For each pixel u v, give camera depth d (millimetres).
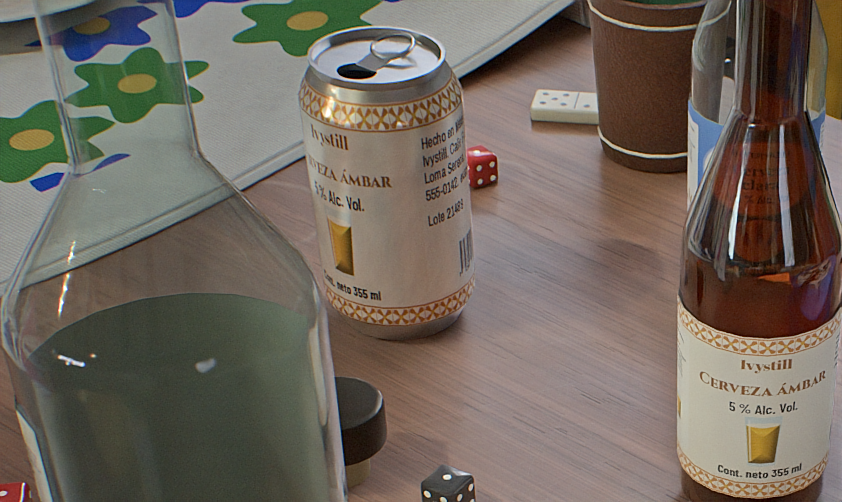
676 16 856
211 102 949
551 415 736
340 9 1039
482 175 887
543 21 1015
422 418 730
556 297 811
